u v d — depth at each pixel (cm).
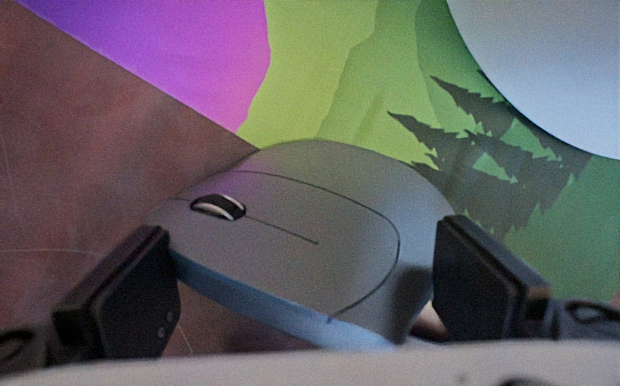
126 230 14.7
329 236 10.1
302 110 14.6
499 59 12.7
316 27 14.4
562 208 15.2
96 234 14.7
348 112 14.6
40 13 14.0
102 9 14.1
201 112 14.4
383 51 14.6
